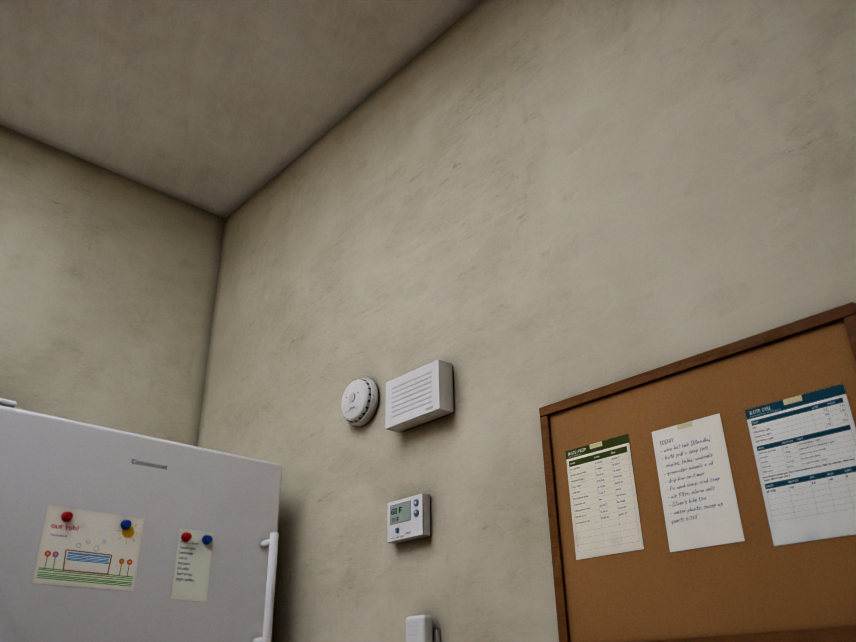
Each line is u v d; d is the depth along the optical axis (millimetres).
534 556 1438
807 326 1161
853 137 1212
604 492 1352
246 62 2349
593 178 1615
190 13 2180
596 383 1449
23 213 2538
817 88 1285
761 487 1147
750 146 1349
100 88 2441
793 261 1226
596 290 1517
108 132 2630
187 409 2699
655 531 1257
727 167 1372
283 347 2415
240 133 2641
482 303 1763
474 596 1520
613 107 1633
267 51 2310
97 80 2410
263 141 2680
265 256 2713
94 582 1627
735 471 1186
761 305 1245
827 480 1081
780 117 1322
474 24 2138
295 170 2737
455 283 1859
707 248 1354
